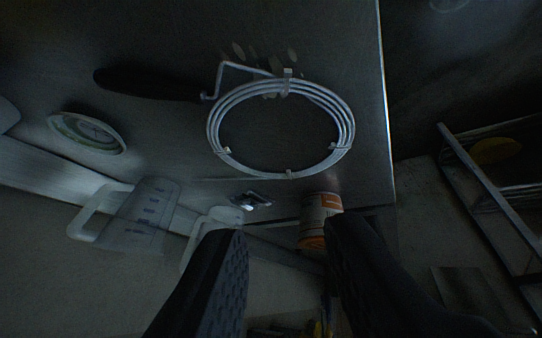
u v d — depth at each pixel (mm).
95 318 352
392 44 931
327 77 200
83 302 345
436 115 1280
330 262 59
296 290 1052
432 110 1248
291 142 291
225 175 388
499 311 945
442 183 1448
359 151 301
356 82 203
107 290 377
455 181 1411
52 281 320
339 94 216
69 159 366
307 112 241
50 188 335
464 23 846
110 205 404
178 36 174
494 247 1119
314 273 1350
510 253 1076
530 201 1042
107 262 389
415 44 926
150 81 194
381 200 453
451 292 1067
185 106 242
